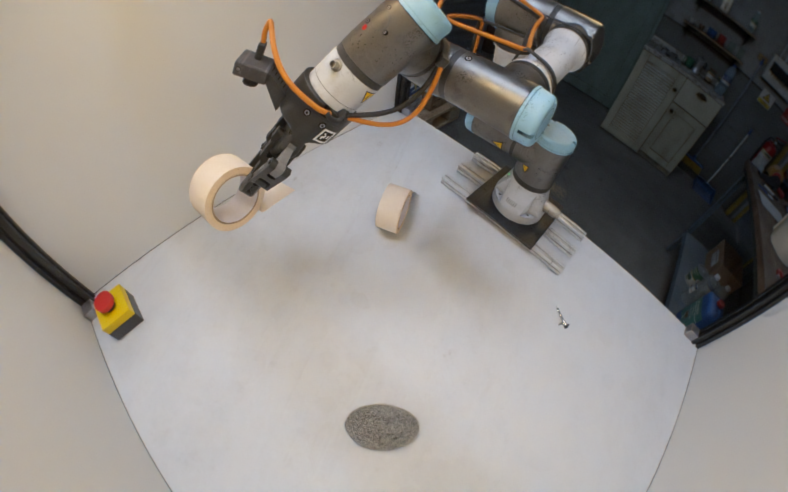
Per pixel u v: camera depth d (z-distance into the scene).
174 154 0.502
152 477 0.345
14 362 0.206
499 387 0.511
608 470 0.434
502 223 0.672
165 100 0.425
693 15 1.603
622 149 2.465
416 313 0.573
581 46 0.328
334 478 0.414
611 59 2.534
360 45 0.257
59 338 0.339
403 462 0.437
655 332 0.589
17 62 0.191
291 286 0.577
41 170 0.309
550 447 0.458
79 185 0.381
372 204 0.699
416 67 0.289
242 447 0.421
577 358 0.548
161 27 0.340
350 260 0.619
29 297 0.304
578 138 2.431
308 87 0.284
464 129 2.270
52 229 0.372
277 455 0.422
